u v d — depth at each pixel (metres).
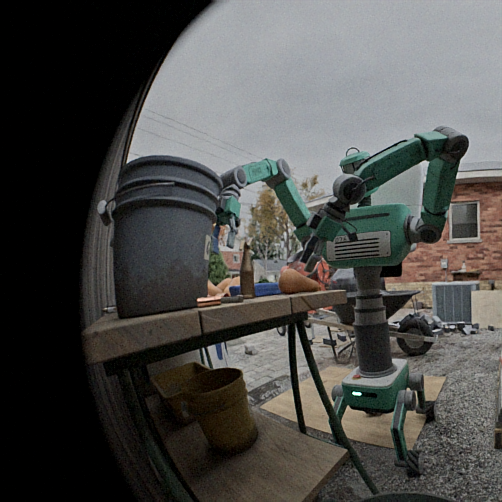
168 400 0.275
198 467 0.218
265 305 0.308
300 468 0.421
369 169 0.458
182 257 0.157
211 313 0.194
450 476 0.785
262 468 0.361
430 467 0.835
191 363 0.575
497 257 5.682
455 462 0.875
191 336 0.152
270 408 1.039
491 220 5.600
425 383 1.692
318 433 0.943
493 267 5.718
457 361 2.198
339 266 0.837
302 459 0.459
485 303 3.676
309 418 1.052
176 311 0.150
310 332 3.211
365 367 0.891
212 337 0.270
